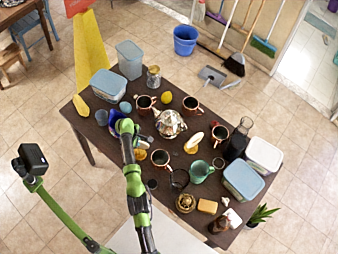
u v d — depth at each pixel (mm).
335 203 2102
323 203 2096
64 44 2739
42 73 2510
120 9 3123
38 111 2284
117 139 1365
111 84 1408
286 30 2248
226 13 2575
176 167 1321
